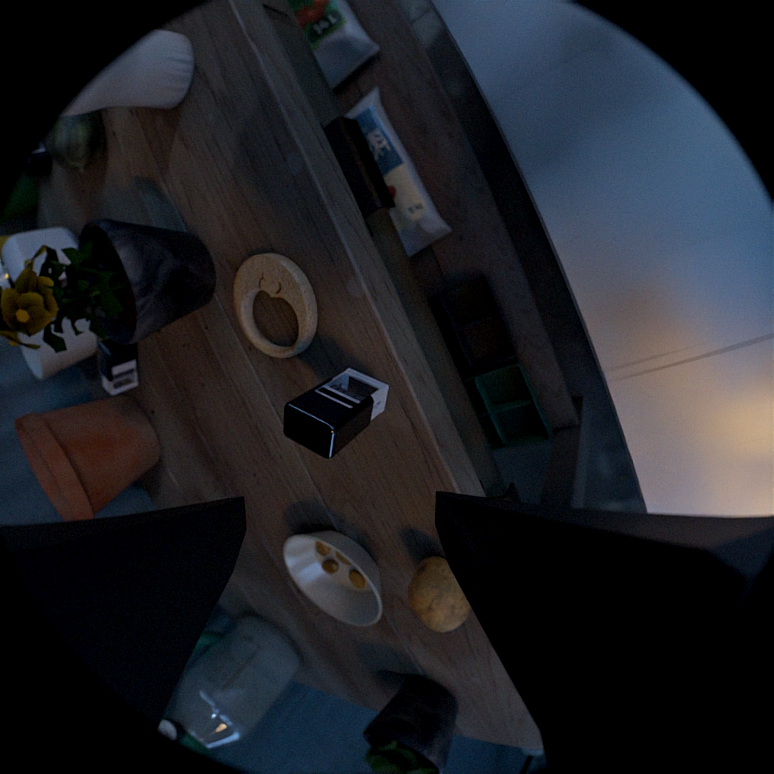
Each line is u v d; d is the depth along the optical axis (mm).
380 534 306
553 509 63
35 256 195
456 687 346
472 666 318
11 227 479
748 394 133
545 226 151
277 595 456
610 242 141
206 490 437
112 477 393
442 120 718
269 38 214
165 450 456
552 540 53
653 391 153
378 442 268
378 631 371
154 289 230
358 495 301
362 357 247
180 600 61
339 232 221
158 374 392
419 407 240
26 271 190
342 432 203
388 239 330
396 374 238
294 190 224
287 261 240
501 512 67
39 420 350
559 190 143
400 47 695
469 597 78
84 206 355
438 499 100
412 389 238
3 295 178
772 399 129
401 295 322
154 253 233
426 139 748
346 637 411
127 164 295
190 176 263
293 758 613
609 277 146
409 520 283
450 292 847
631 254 139
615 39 110
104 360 369
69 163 280
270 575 441
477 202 750
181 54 211
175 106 245
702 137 111
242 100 217
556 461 728
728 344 132
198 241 275
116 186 314
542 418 803
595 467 1004
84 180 340
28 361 422
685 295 134
